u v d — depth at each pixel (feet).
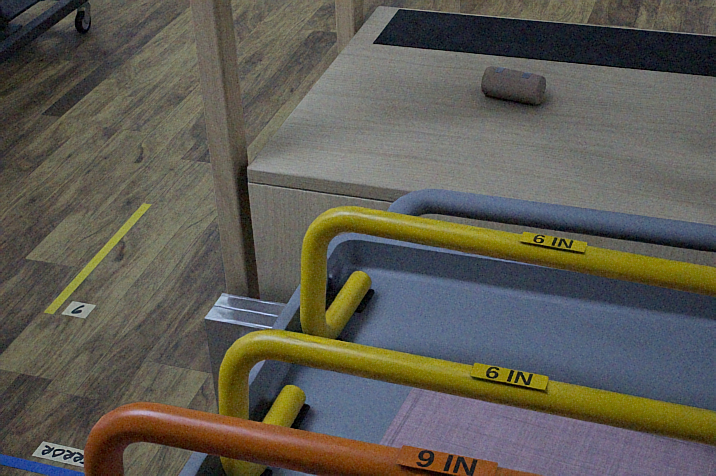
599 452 2.963
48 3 13.546
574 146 6.041
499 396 2.460
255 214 6.138
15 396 7.595
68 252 9.029
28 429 7.319
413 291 3.606
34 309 8.408
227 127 5.893
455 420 3.086
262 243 6.231
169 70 11.822
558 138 6.121
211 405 7.441
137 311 8.335
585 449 2.974
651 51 6.981
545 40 7.182
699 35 7.151
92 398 7.547
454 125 6.294
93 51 12.310
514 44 7.150
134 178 9.971
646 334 3.378
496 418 3.086
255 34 12.518
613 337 3.373
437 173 5.862
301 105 6.574
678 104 6.395
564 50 7.045
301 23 12.725
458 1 10.325
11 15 11.848
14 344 8.067
